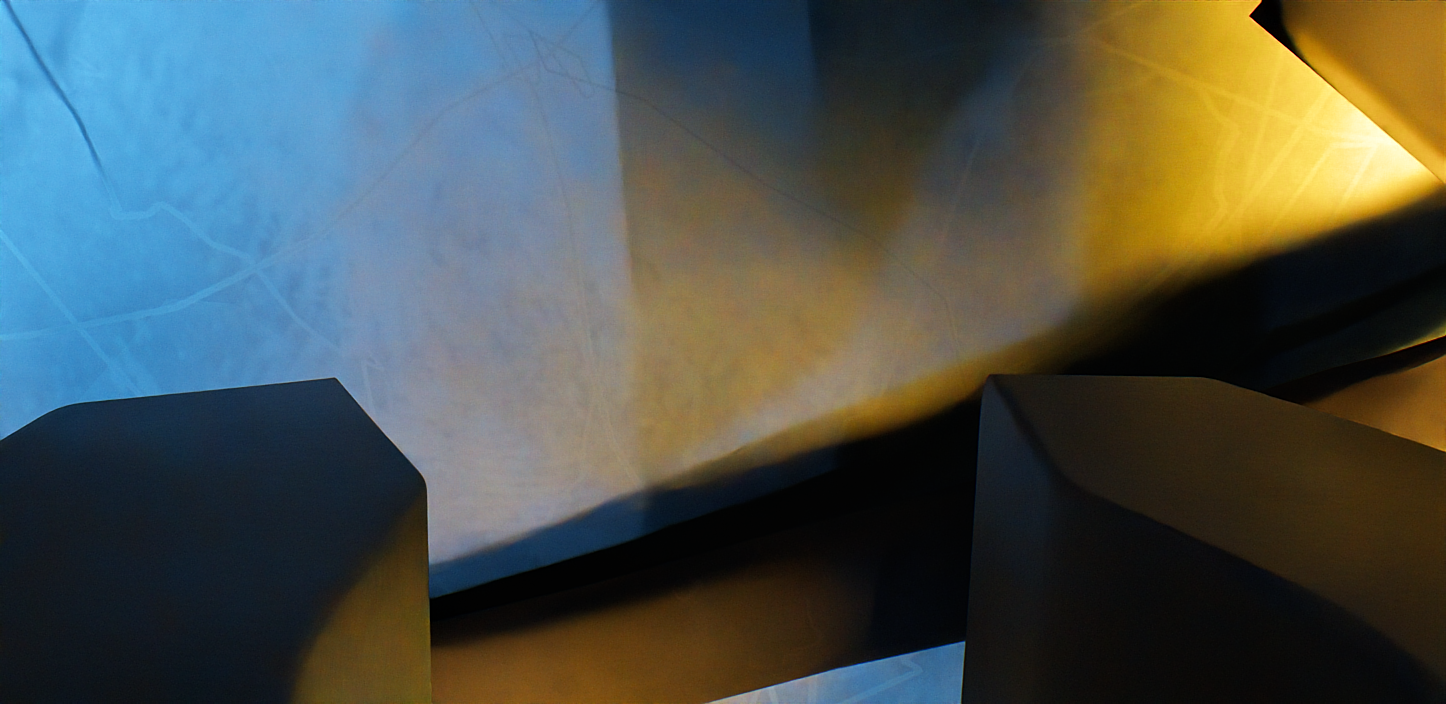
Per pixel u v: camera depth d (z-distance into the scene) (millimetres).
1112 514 89
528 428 158
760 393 151
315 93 155
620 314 153
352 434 105
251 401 114
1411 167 131
